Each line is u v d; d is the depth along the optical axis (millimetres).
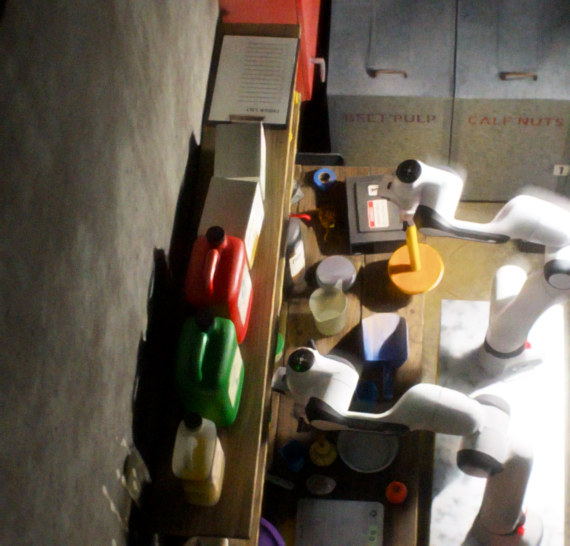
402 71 4379
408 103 4477
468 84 4394
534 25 4421
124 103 2482
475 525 3634
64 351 2121
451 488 3724
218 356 2748
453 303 4028
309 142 5184
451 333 3976
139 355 2705
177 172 3053
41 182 1955
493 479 3224
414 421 3025
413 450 3649
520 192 4915
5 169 1783
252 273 3130
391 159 4793
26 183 1881
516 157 4711
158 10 2766
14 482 1877
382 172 4137
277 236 3178
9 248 1814
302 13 3574
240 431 2922
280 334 3787
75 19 2111
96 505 2379
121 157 2474
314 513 3559
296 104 3766
